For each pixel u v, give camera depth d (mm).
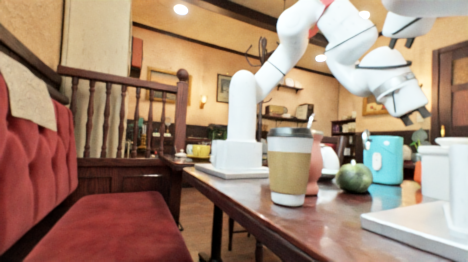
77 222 778
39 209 674
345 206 310
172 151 1247
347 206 311
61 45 1304
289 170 283
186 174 598
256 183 449
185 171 610
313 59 4575
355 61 566
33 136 659
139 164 1322
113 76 1275
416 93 457
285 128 287
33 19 949
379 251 178
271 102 4668
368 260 162
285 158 284
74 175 1087
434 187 417
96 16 1355
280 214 252
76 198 1203
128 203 1029
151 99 1373
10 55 775
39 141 712
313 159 358
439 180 410
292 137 281
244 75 592
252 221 258
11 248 718
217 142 554
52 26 1158
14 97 572
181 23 3471
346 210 290
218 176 511
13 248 719
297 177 283
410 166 1803
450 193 219
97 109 1339
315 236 197
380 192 440
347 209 295
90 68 1332
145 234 695
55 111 888
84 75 1217
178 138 1416
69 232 696
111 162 1262
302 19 553
